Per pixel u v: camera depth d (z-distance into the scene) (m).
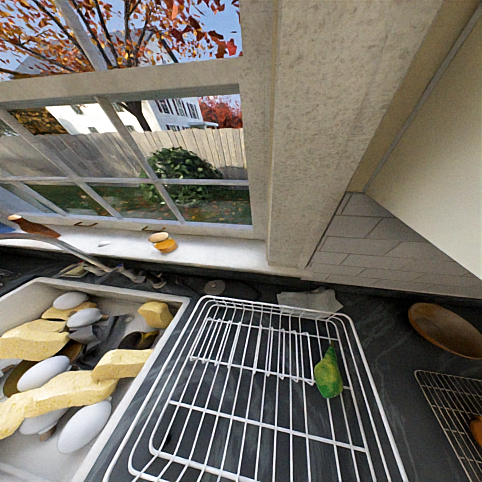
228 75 0.219
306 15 0.107
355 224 0.274
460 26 0.110
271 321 0.448
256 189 0.373
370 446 0.265
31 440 0.388
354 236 0.301
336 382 0.291
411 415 0.293
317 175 0.201
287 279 0.511
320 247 0.348
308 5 0.104
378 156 0.186
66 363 0.481
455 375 0.332
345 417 0.282
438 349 0.382
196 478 0.244
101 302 0.716
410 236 0.279
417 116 0.141
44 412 0.369
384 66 0.118
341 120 0.151
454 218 0.102
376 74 0.122
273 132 0.170
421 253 0.314
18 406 0.374
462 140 0.102
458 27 0.111
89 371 0.461
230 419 0.294
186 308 0.488
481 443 0.254
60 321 0.644
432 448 0.262
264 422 0.290
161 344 0.412
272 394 0.321
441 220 0.110
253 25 0.200
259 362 0.367
